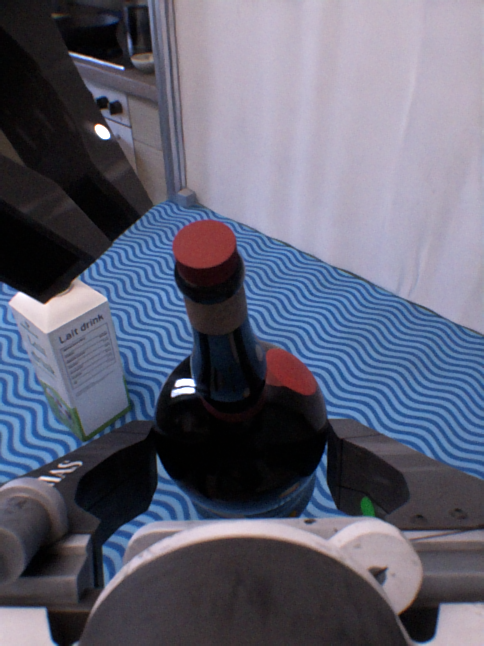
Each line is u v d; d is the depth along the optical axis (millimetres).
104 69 1336
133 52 1466
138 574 74
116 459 153
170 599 63
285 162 824
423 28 579
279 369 166
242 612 59
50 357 492
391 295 794
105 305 502
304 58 706
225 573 66
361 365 673
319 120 736
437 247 706
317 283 818
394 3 587
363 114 685
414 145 654
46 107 139
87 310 487
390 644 63
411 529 106
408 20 587
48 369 519
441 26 564
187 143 964
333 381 651
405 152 668
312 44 684
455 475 132
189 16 810
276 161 833
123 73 1304
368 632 62
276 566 68
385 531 82
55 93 136
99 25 1535
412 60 605
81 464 142
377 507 148
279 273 839
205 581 65
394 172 695
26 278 131
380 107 664
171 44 848
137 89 1262
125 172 144
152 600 65
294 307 769
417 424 597
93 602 95
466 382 650
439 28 566
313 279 826
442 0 551
